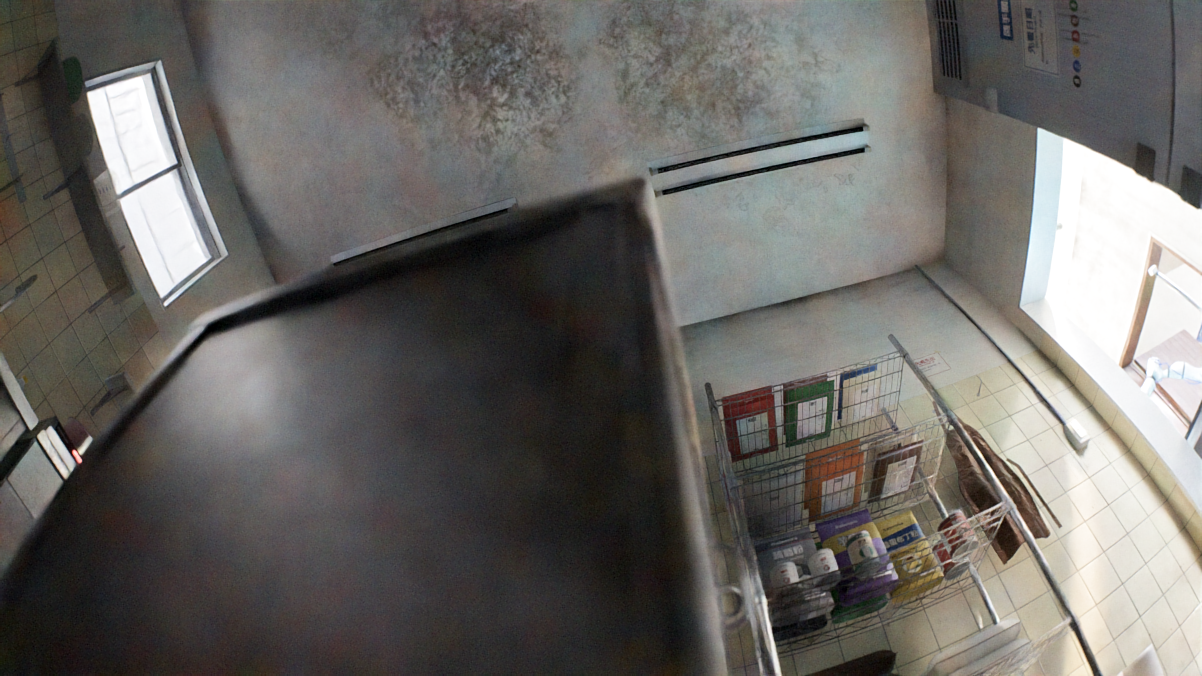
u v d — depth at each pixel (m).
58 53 0.992
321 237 2.675
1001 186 1.983
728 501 1.779
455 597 0.174
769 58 2.262
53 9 1.003
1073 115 0.805
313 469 0.263
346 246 2.705
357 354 0.381
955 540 1.124
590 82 2.332
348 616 0.171
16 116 0.906
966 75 1.228
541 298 0.379
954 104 2.218
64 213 1.242
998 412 1.688
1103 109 0.691
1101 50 0.636
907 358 1.612
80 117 1.202
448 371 0.323
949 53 1.292
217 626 0.165
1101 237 2.285
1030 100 0.960
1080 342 1.629
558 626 0.144
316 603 0.178
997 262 2.150
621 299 0.319
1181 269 2.685
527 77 2.316
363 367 0.359
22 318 0.976
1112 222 2.142
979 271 2.347
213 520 0.235
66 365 1.193
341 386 0.342
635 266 0.363
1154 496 0.968
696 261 2.765
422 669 0.147
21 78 0.897
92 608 0.164
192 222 2.218
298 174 2.496
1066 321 1.771
